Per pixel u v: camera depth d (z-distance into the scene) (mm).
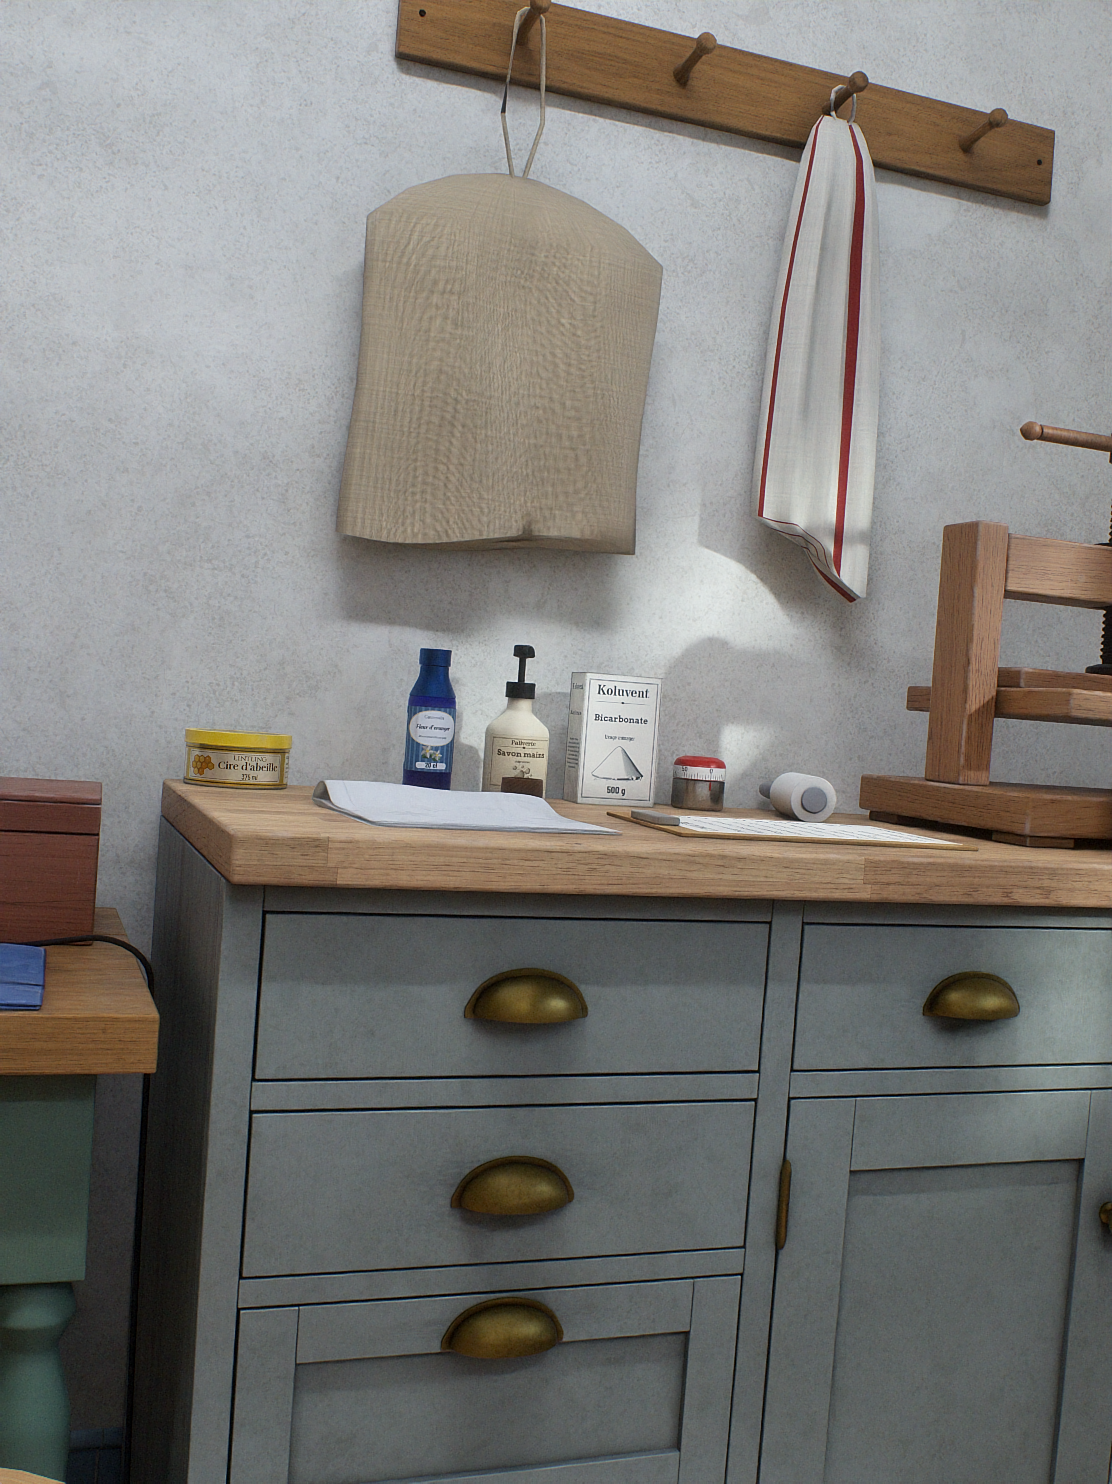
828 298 1781
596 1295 1205
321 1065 1117
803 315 1761
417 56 1646
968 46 1913
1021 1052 1340
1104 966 1368
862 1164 1287
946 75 1903
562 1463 1206
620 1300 1212
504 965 1164
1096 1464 1394
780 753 1863
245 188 1605
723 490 1819
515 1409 1193
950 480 1931
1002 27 1930
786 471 1769
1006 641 1973
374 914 1134
